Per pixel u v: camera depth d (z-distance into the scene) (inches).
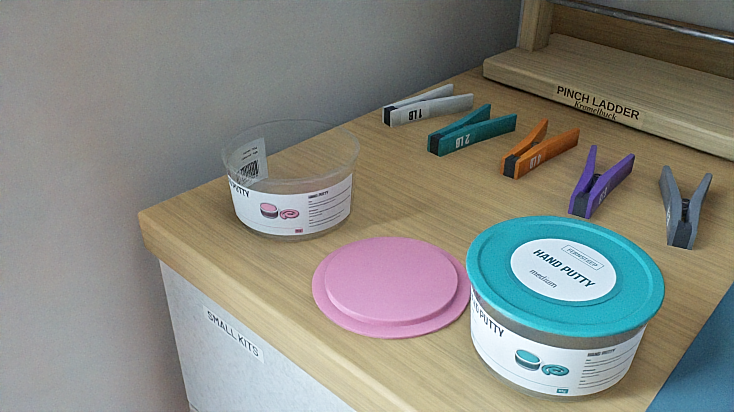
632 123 22.77
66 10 16.74
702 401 12.63
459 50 29.78
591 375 12.21
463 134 21.49
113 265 20.58
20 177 17.44
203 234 17.59
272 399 17.72
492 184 19.79
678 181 19.91
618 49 27.48
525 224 14.32
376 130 22.95
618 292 12.39
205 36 19.97
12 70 16.32
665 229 17.74
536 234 14.01
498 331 12.46
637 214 18.37
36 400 20.32
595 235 13.98
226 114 21.62
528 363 12.31
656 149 21.69
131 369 22.65
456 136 21.31
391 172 20.42
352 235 17.54
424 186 19.70
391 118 22.96
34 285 18.87
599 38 29.24
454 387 13.06
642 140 22.25
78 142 18.27
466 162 20.96
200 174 21.75
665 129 21.97
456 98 23.86
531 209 18.60
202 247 17.09
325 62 24.01
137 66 18.72
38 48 16.58
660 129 22.10
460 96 23.97
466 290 15.45
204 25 19.81
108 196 19.56
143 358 22.86
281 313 14.94
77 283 19.87
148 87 19.21
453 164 20.85
